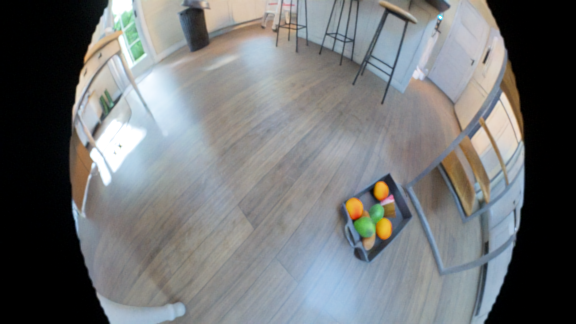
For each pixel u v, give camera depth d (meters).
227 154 0.642
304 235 0.491
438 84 1.982
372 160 0.697
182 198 0.501
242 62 1.200
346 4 1.108
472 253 0.373
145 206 0.437
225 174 0.587
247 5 1.957
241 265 0.414
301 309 0.359
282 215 0.524
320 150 0.699
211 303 0.327
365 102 0.985
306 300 0.376
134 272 0.267
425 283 0.369
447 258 0.407
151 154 0.591
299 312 0.354
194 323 0.270
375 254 0.422
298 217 0.525
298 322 0.336
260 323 0.323
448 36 1.269
